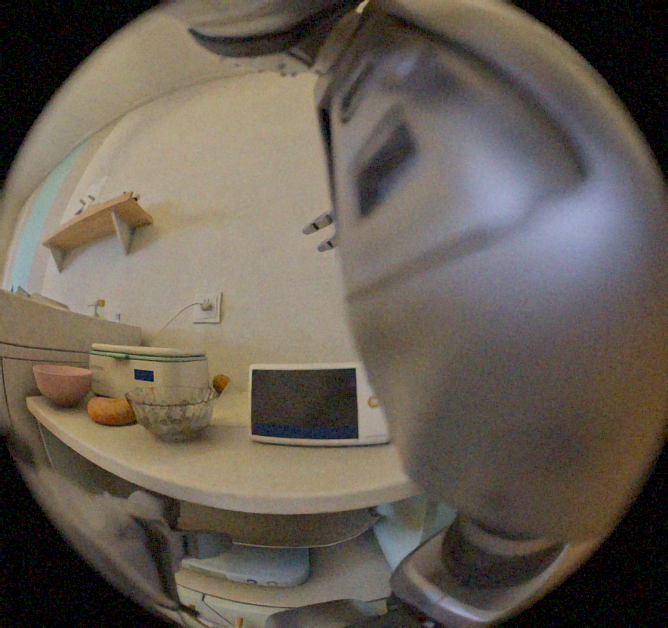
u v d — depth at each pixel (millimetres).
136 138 615
